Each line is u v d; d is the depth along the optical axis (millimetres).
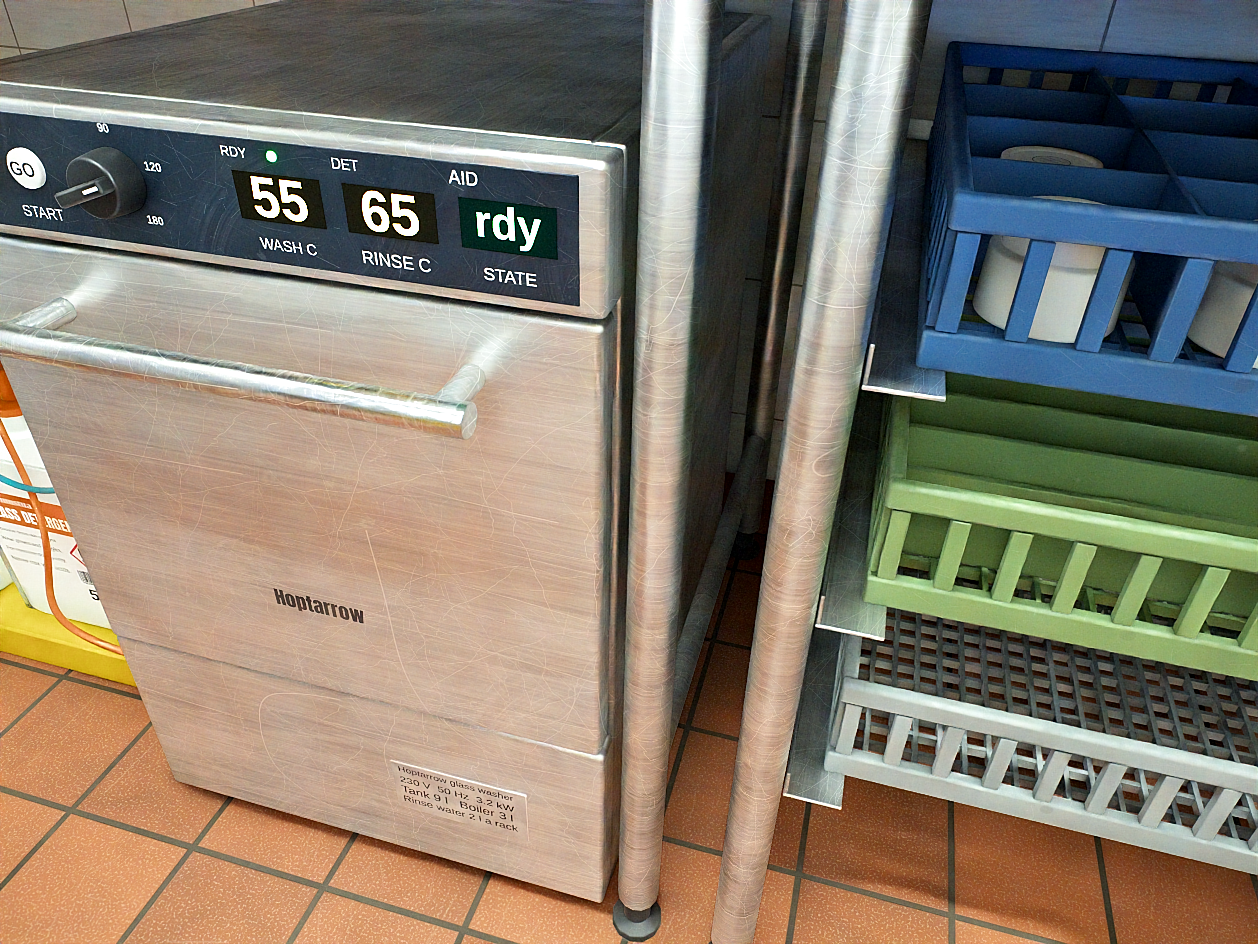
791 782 710
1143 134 620
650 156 454
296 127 494
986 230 465
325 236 521
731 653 1169
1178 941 869
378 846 930
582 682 678
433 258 510
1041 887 912
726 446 1160
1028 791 681
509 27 790
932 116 1005
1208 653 564
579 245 482
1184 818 680
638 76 630
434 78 607
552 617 648
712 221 772
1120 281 461
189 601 759
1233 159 630
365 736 803
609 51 706
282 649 760
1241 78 801
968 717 647
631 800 746
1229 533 567
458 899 886
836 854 936
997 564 626
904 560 641
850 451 776
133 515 717
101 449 684
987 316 535
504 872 864
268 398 526
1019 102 752
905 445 599
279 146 498
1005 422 689
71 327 623
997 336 498
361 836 939
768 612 572
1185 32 901
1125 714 760
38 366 653
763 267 1092
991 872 924
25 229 582
